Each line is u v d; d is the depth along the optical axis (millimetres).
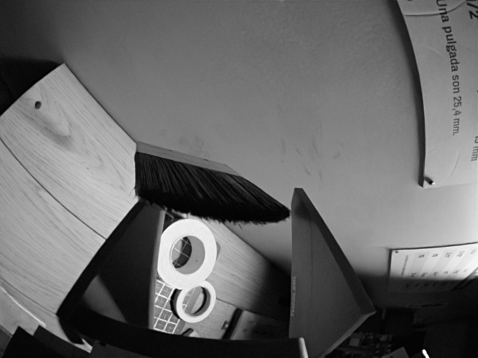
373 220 254
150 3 126
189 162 109
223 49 152
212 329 407
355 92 137
